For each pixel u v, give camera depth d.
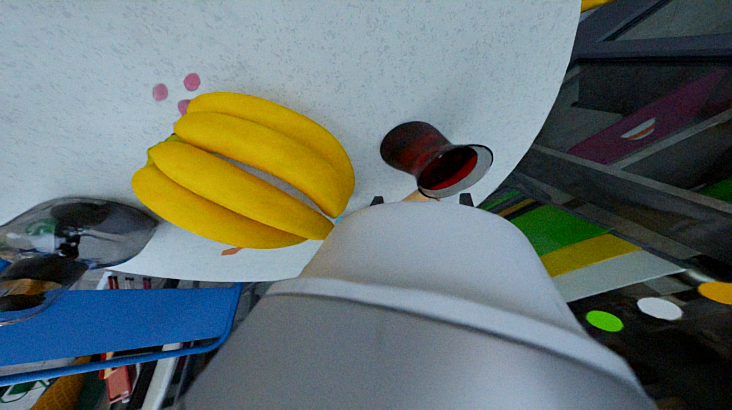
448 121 0.198
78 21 0.100
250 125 0.116
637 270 0.509
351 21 0.123
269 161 0.120
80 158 0.149
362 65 0.143
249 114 0.126
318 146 0.152
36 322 0.360
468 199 0.087
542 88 0.192
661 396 3.536
